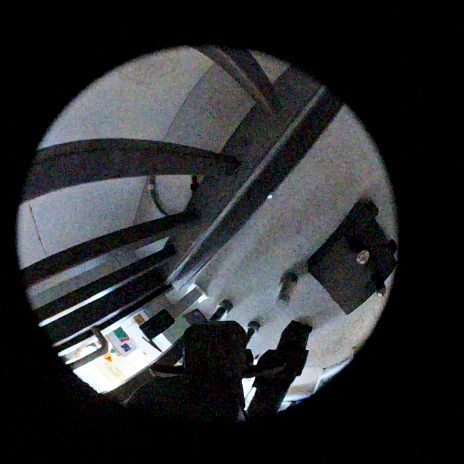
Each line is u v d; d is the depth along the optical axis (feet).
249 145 0.402
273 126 0.339
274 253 0.757
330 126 0.388
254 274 0.863
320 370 2.254
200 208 0.579
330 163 0.465
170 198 1.086
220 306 1.016
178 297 1.427
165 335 1.355
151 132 0.839
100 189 0.894
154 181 1.141
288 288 0.629
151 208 1.258
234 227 0.586
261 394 0.386
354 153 0.362
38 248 0.633
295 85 0.228
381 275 0.302
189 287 1.242
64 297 0.315
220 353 0.292
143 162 0.202
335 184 0.482
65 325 0.379
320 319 0.656
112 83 0.340
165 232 0.457
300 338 0.624
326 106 0.235
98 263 0.303
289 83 0.236
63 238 0.858
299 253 0.675
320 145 0.463
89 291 0.394
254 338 1.010
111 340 5.488
